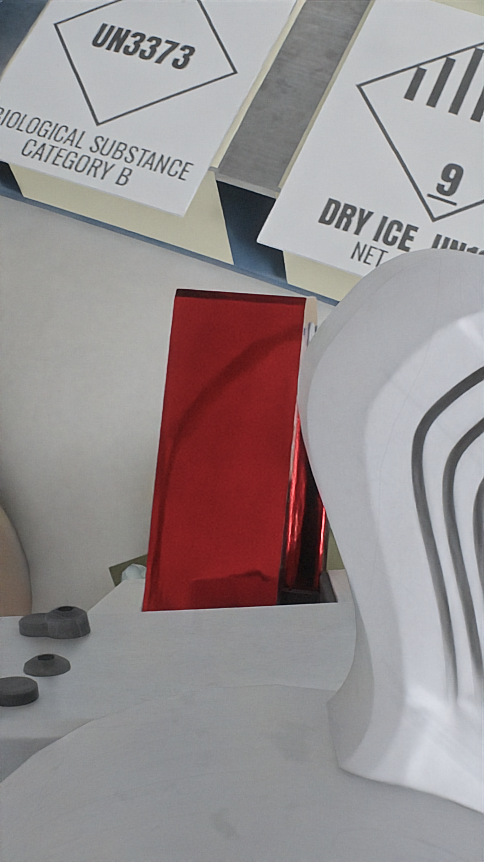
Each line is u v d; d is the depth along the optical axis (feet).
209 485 0.855
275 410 0.851
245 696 0.423
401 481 0.353
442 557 0.357
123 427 1.472
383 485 0.353
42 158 1.325
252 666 0.536
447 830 0.346
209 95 1.334
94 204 1.486
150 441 1.463
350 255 1.255
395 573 0.358
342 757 0.374
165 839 0.331
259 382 0.854
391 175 1.282
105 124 1.332
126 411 1.478
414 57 1.331
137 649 0.563
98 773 0.385
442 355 0.344
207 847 0.324
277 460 0.849
